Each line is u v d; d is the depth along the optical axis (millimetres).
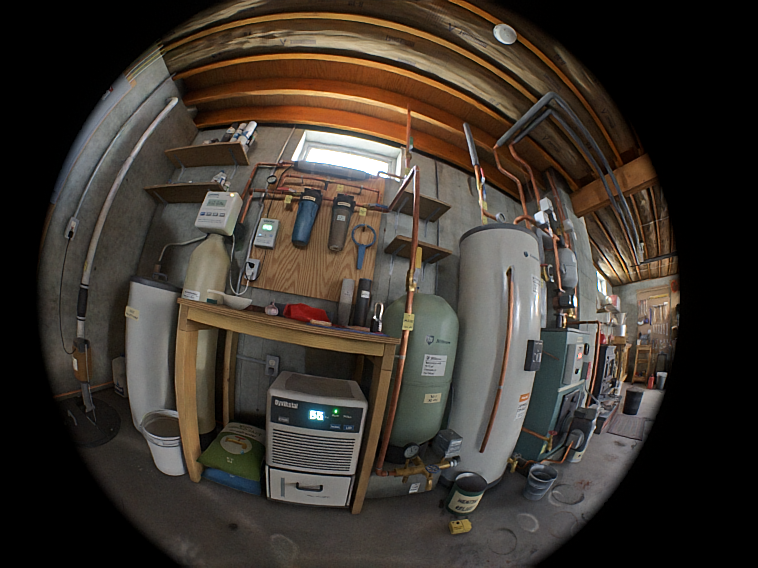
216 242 827
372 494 640
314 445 559
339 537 386
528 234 760
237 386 999
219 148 934
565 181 1168
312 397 588
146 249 950
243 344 1040
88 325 461
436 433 761
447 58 546
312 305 1132
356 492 547
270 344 1066
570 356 658
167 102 556
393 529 438
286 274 1106
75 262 332
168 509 211
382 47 562
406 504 592
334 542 357
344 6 304
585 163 721
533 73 364
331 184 1213
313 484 537
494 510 433
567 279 842
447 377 779
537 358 638
